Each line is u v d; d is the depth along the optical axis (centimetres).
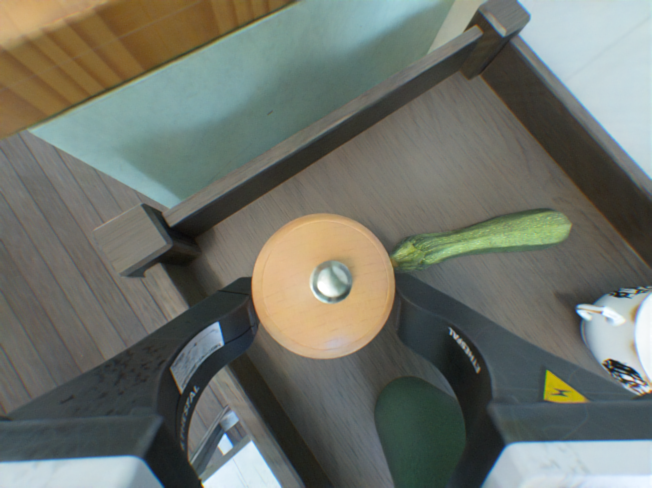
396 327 9.7
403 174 24.0
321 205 22.6
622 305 19.1
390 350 21.0
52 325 89.0
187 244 18.6
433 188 24.0
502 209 24.3
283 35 19.2
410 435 13.6
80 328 89.6
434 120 25.4
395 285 9.9
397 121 25.0
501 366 6.1
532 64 22.8
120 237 15.8
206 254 20.9
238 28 16.8
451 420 12.9
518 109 25.8
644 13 19.9
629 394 5.3
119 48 13.8
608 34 21.9
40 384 85.6
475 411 6.4
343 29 22.5
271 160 18.7
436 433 12.4
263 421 15.7
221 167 28.4
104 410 5.3
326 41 22.4
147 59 15.0
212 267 20.8
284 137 31.3
